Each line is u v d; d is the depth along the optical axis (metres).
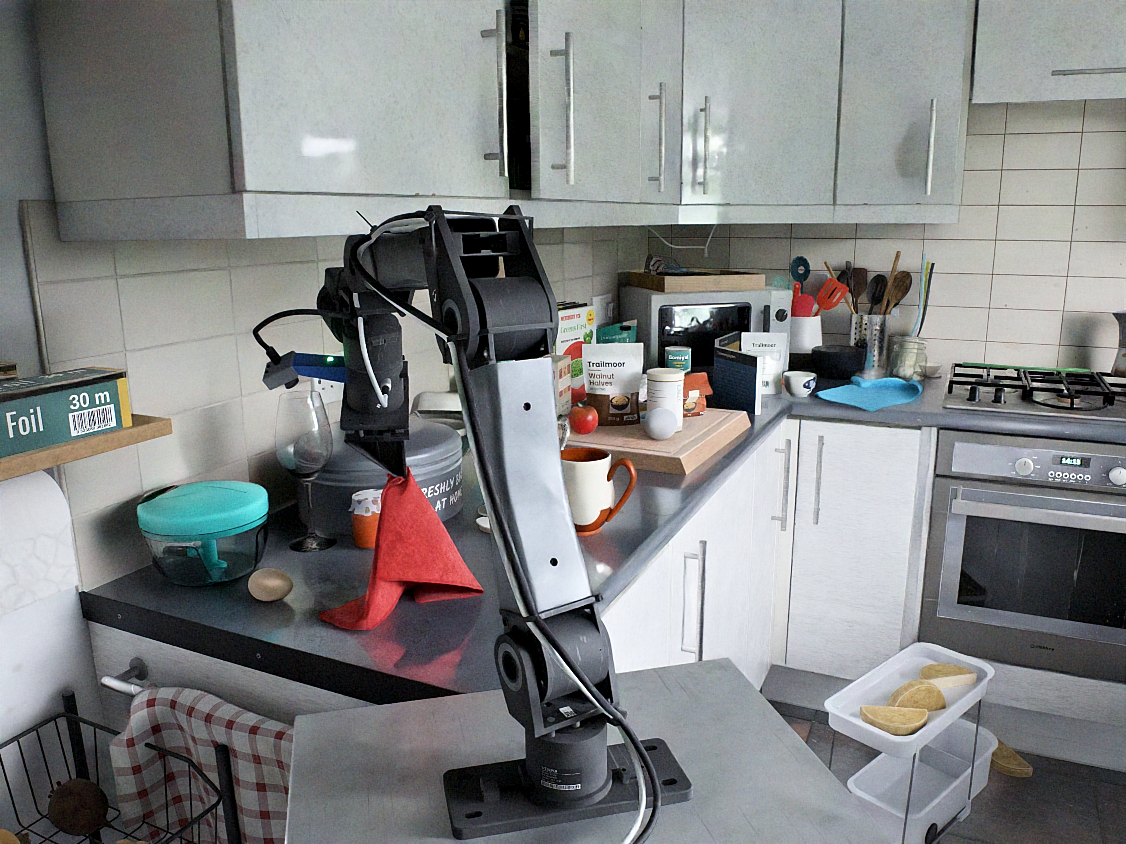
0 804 1.043
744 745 0.742
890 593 2.252
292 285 1.428
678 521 1.391
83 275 1.082
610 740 0.752
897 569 2.231
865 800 1.927
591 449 1.341
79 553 1.112
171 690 1.021
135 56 0.927
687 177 2.208
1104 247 2.383
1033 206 2.438
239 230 0.915
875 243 2.645
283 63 0.930
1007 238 2.485
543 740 0.644
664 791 0.668
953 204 2.264
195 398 1.265
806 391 2.271
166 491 1.153
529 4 1.346
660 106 1.934
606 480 1.288
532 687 0.632
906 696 1.830
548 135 1.420
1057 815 1.991
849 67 2.278
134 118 0.947
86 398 0.859
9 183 0.990
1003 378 2.316
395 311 0.900
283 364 0.915
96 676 1.159
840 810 0.656
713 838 0.629
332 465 1.297
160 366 1.203
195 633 1.034
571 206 1.637
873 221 2.341
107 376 0.909
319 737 0.759
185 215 0.944
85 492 1.113
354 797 0.679
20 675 1.057
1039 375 2.526
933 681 1.933
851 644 2.327
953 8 2.143
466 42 1.252
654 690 0.832
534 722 0.631
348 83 1.029
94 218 1.009
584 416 1.757
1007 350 2.549
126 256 1.136
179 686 1.077
